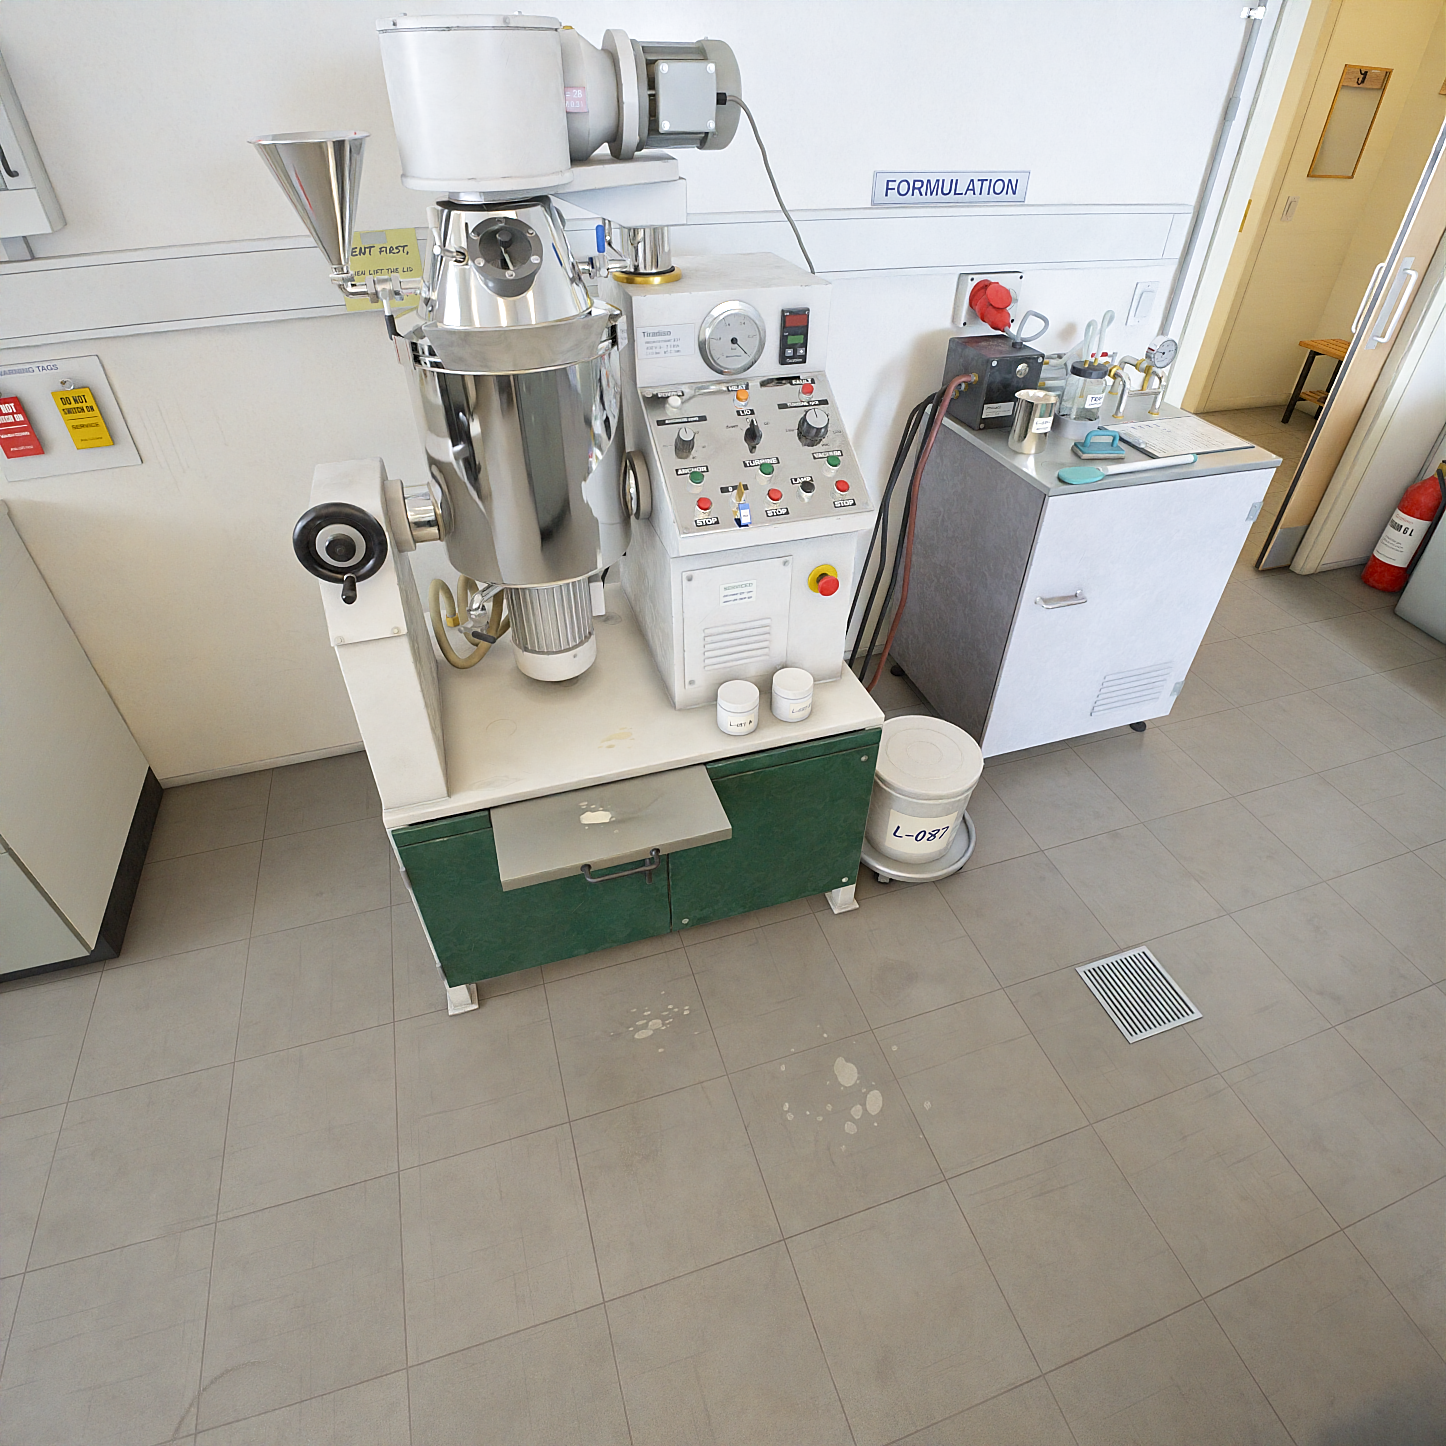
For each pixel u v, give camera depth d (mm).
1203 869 2129
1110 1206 1497
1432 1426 1223
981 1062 1719
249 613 2103
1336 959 1913
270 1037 1742
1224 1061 1717
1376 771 2426
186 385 1746
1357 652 2918
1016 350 2002
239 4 1401
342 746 2426
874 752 1685
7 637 1685
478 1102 1643
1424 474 3195
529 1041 1748
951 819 1931
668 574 1473
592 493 1347
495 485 1279
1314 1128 1603
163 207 1546
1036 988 1857
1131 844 2196
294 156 1020
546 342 1133
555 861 1380
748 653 1609
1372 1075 1688
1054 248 2121
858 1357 1317
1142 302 2331
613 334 1246
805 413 1445
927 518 2335
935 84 1835
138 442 1782
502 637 1843
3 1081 1644
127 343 1663
